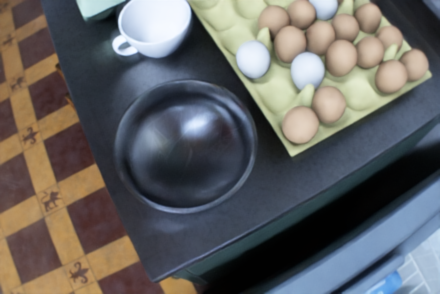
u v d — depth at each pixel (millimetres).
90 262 1218
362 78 477
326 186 444
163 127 457
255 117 480
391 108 485
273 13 473
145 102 428
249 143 410
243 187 445
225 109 442
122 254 1231
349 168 452
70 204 1298
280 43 466
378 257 401
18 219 1272
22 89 1494
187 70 508
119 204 437
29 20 1655
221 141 453
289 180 447
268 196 440
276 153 461
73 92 498
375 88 491
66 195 1311
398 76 439
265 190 443
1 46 1598
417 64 447
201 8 545
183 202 415
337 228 1259
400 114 481
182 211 368
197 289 1187
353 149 462
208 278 845
